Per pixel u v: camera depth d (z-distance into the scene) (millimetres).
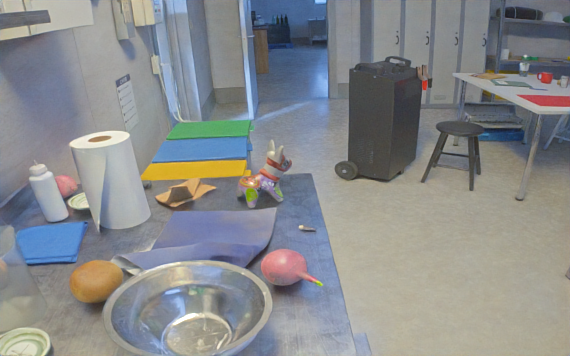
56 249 791
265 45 6812
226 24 4559
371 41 4170
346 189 2763
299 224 882
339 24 4612
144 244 825
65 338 576
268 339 580
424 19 4038
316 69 7321
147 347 543
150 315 602
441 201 2560
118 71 1840
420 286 1818
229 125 2430
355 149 2792
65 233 848
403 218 2386
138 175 874
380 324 1609
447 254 2035
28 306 642
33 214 954
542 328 1503
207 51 4625
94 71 1569
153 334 579
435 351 1451
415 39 4162
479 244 2101
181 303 634
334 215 2449
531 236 2138
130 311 581
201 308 634
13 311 628
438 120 4190
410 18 4031
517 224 2262
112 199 840
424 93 4516
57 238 832
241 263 734
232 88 5002
